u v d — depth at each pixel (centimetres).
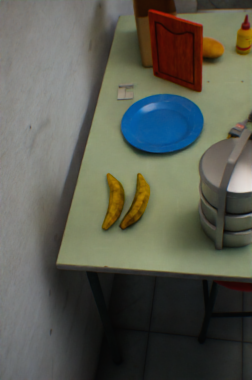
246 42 131.6
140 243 101.3
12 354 89.7
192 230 101.7
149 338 164.6
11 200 85.6
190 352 159.9
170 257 98.4
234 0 282.4
